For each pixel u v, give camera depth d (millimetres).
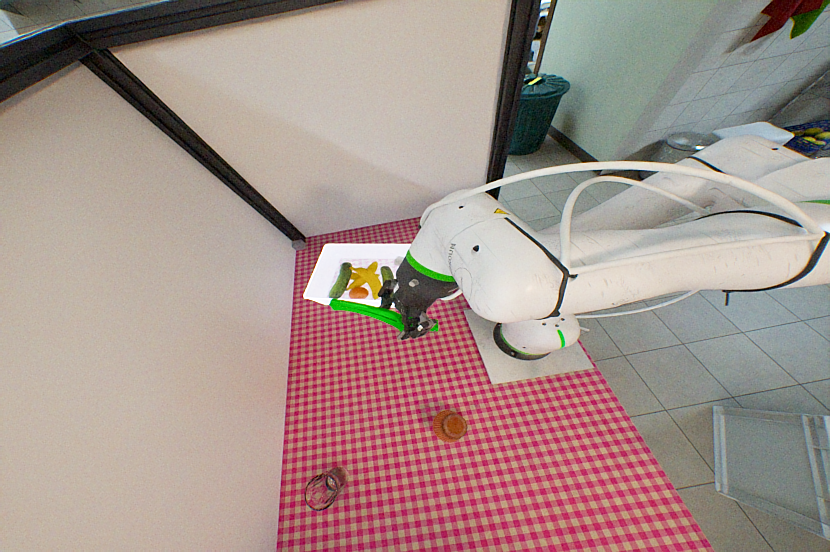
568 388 652
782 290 1433
